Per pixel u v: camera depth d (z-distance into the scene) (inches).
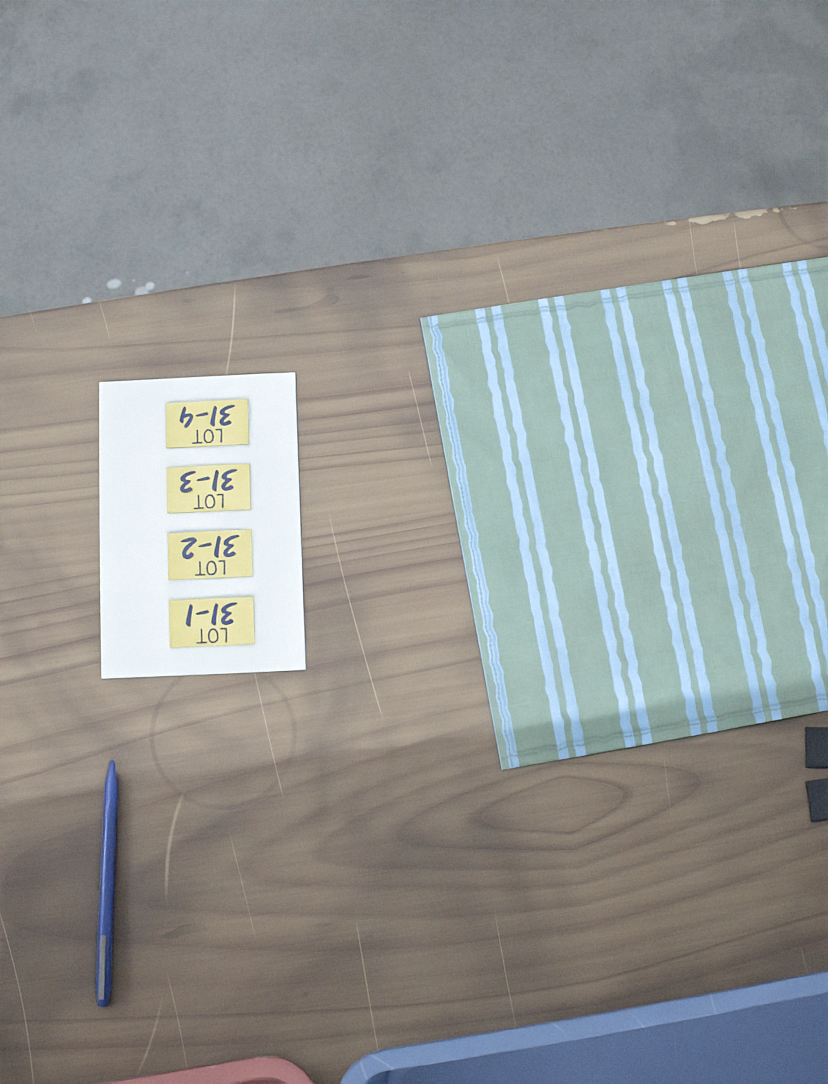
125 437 35.42
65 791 33.81
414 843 33.65
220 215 72.79
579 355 35.93
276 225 72.70
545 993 33.00
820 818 33.76
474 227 72.77
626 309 36.16
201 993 32.94
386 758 34.03
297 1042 32.74
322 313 36.14
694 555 34.96
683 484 35.30
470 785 33.92
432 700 34.30
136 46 74.65
